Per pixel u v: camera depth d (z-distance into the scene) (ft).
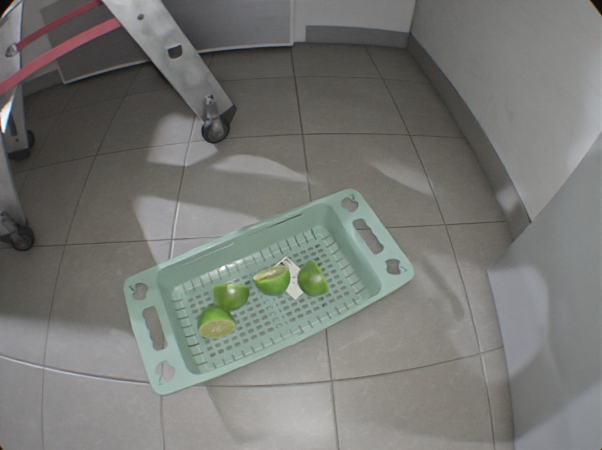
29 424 1.312
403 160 2.634
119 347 1.730
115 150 2.643
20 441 1.213
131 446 1.401
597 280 1.007
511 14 1.730
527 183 2.048
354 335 1.857
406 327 1.884
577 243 1.166
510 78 2.013
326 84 3.208
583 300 1.094
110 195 2.358
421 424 1.555
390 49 3.819
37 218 2.217
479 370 1.716
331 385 1.694
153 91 3.155
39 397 1.444
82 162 2.570
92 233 2.161
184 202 2.332
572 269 1.198
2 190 1.649
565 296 1.237
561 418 1.059
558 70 1.452
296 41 3.772
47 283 1.908
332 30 3.636
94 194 2.363
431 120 2.974
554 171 1.722
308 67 3.401
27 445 1.215
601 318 0.948
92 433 1.397
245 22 3.255
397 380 1.707
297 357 1.779
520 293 1.651
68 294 1.882
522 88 1.898
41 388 1.483
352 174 2.521
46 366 1.577
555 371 1.216
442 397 1.639
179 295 1.926
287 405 1.626
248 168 2.522
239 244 1.950
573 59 1.274
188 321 1.840
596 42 1.015
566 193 1.241
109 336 1.760
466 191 2.489
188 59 2.033
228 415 1.576
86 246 2.098
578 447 0.848
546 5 1.314
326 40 3.765
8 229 1.765
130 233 2.174
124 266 2.032
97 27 1.477
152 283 1.701
